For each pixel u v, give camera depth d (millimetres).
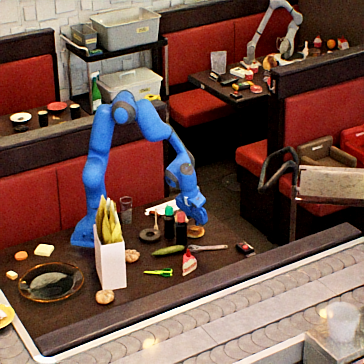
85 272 3905
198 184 6522
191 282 3126
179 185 3953
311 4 7108
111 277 3742
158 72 6737
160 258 3988
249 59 6453
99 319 2941
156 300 3030
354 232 3406
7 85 6181
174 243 4108
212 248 4032
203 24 6824
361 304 2996
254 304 3013
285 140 5360
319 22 7057
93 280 3841
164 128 3915
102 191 4025
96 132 3912
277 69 5247
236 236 4143
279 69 5245
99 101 6342
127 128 4714
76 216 4682
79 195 4648
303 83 5312
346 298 3032
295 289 3088
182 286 3104
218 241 4107
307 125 5395
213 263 3927
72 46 6408
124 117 3807
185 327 2914
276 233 5639
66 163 4558
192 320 2949
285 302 3016
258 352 2768
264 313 2961
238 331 2874
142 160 4793
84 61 6659
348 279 3134
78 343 2851
